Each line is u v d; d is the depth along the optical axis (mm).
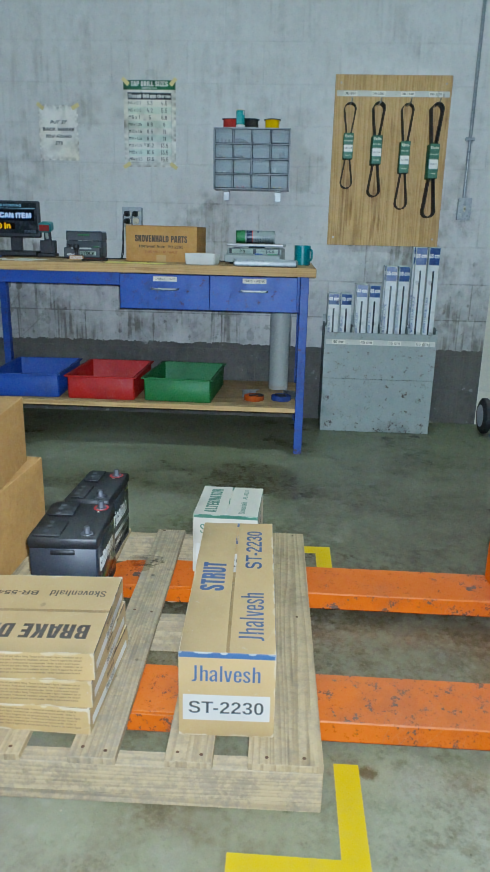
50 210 3801
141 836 1214
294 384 3881
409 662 1731
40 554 1695
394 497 2834
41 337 4006
